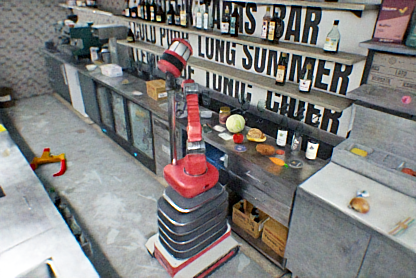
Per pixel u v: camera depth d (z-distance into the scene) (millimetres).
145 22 3338
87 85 4171
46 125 4466
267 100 2644
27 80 5396
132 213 2794
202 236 2088
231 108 2905
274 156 2102
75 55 4552
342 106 1946
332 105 1959
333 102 2011
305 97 2092
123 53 4191
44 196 1661
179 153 2804
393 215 1564
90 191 3077
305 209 1790
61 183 3189
